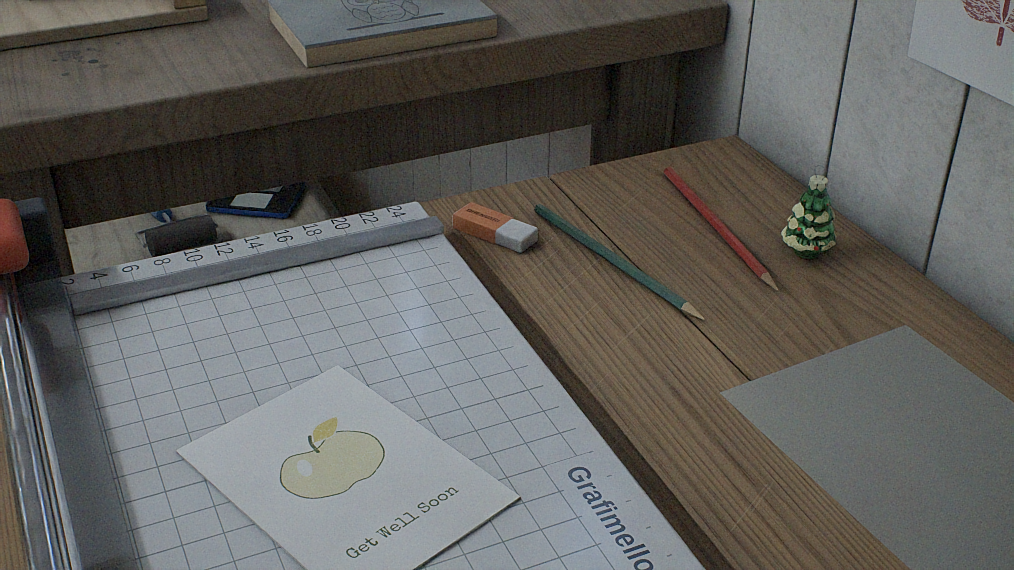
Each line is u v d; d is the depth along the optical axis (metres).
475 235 0.865
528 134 1.025
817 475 0.661
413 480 0.610
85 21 0.912
